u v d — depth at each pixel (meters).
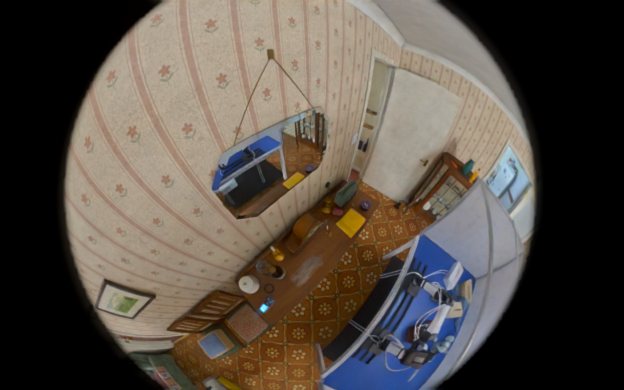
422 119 1.105
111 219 0.141
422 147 1.311
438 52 0.393
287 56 0.319
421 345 0.231
